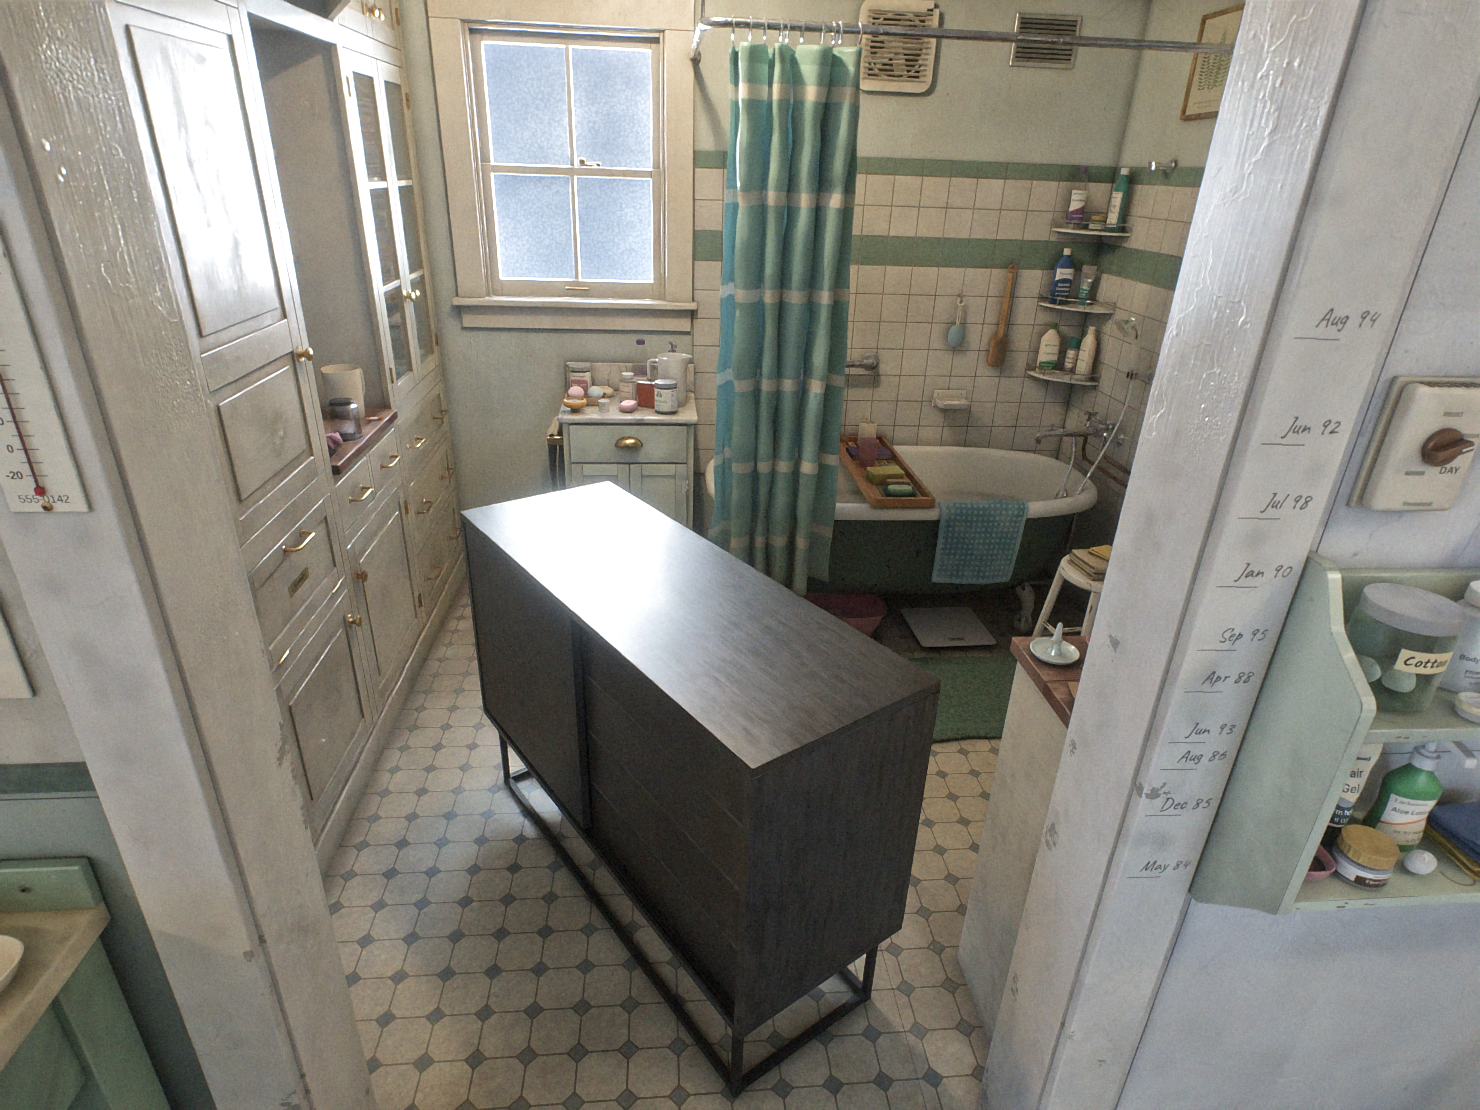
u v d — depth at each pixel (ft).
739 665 4.892
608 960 6.258
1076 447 11.652
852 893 5.091
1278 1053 4.068
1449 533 2.859
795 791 4.341
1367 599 2.714
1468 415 2.562
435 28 9.271
